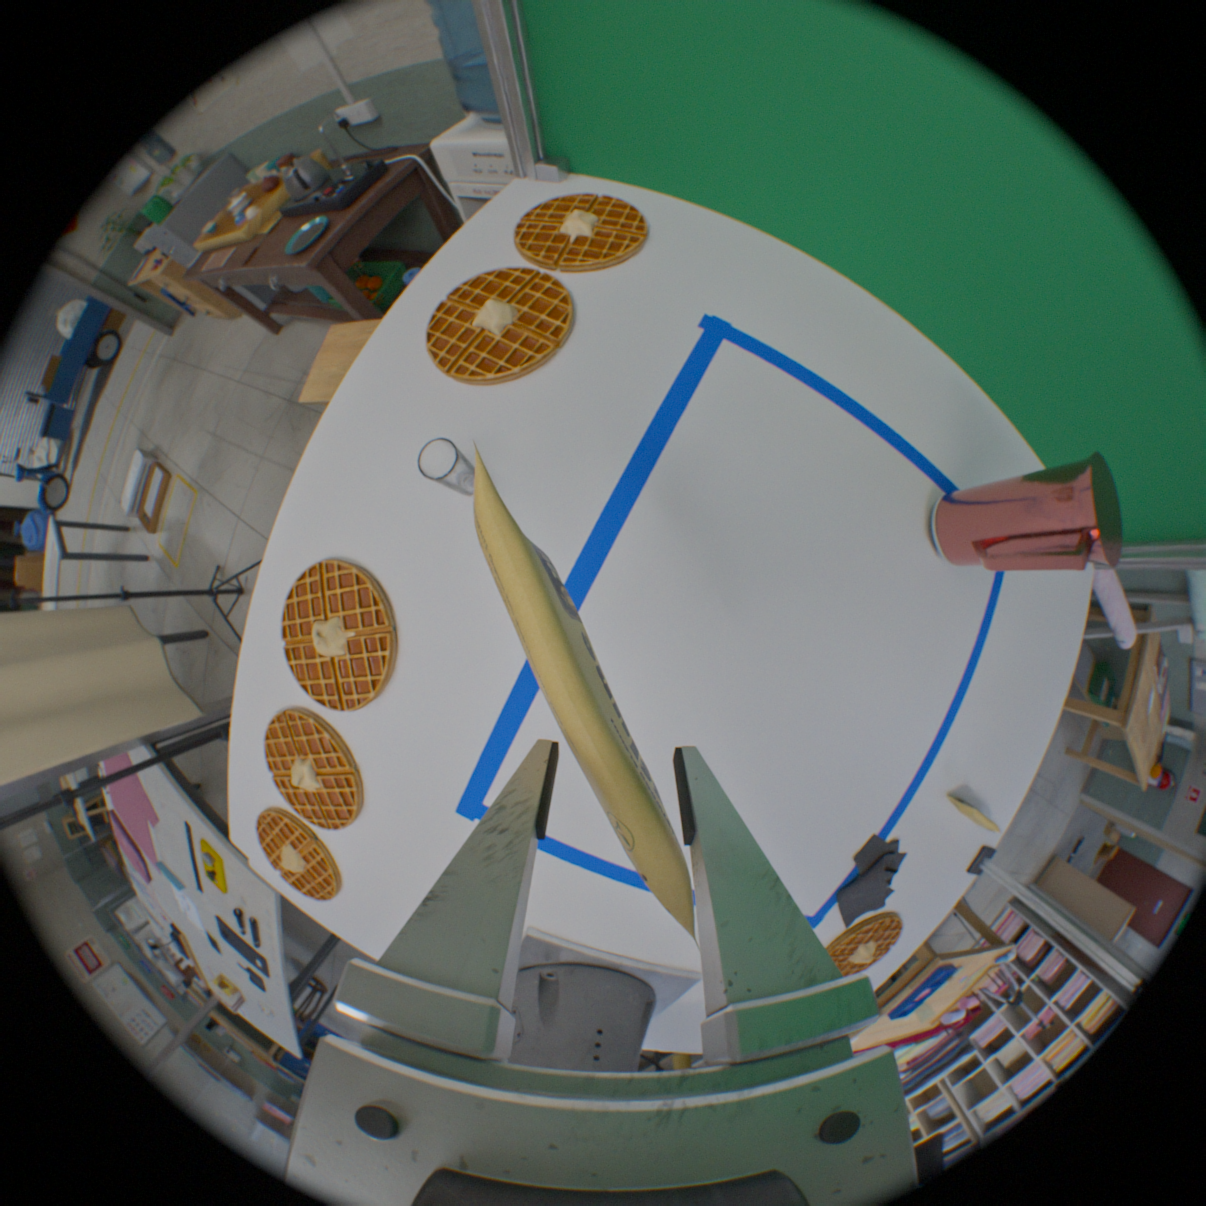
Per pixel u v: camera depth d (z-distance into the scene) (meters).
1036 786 1.325
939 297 0.281
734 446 0.377
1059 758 1.315
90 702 0.315
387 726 0.395
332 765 0.387
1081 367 0.169
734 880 0.068
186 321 1.224
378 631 0.380
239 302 0.891
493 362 0.362
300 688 0.395
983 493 0.271
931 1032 0.620
